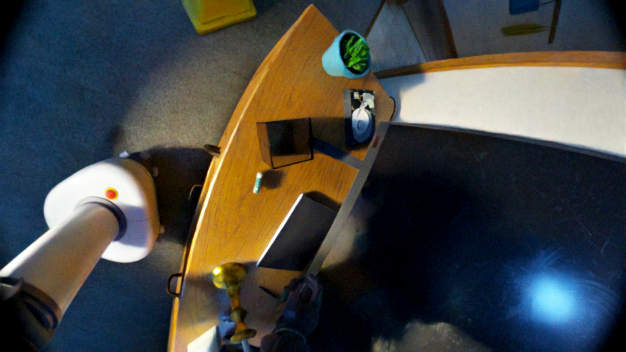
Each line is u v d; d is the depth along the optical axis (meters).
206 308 0.309
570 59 0.145
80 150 0.355
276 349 0.089
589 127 0.124
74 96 0.299
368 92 0.410
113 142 0.437
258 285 0.380
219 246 0.299
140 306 0.590
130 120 0.461
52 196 0.207
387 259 0.241
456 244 0.175
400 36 1.234
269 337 0.110
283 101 0.299
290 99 0.306
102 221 0.275
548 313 0.067
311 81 0.319
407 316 0.179
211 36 0.547
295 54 0.282
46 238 0.128
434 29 1.602
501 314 0.102
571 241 0.075
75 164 0.349
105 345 0.436
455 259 0.168
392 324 0.188
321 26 0.291
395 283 0.215
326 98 0.352
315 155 0.378
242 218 0.315
